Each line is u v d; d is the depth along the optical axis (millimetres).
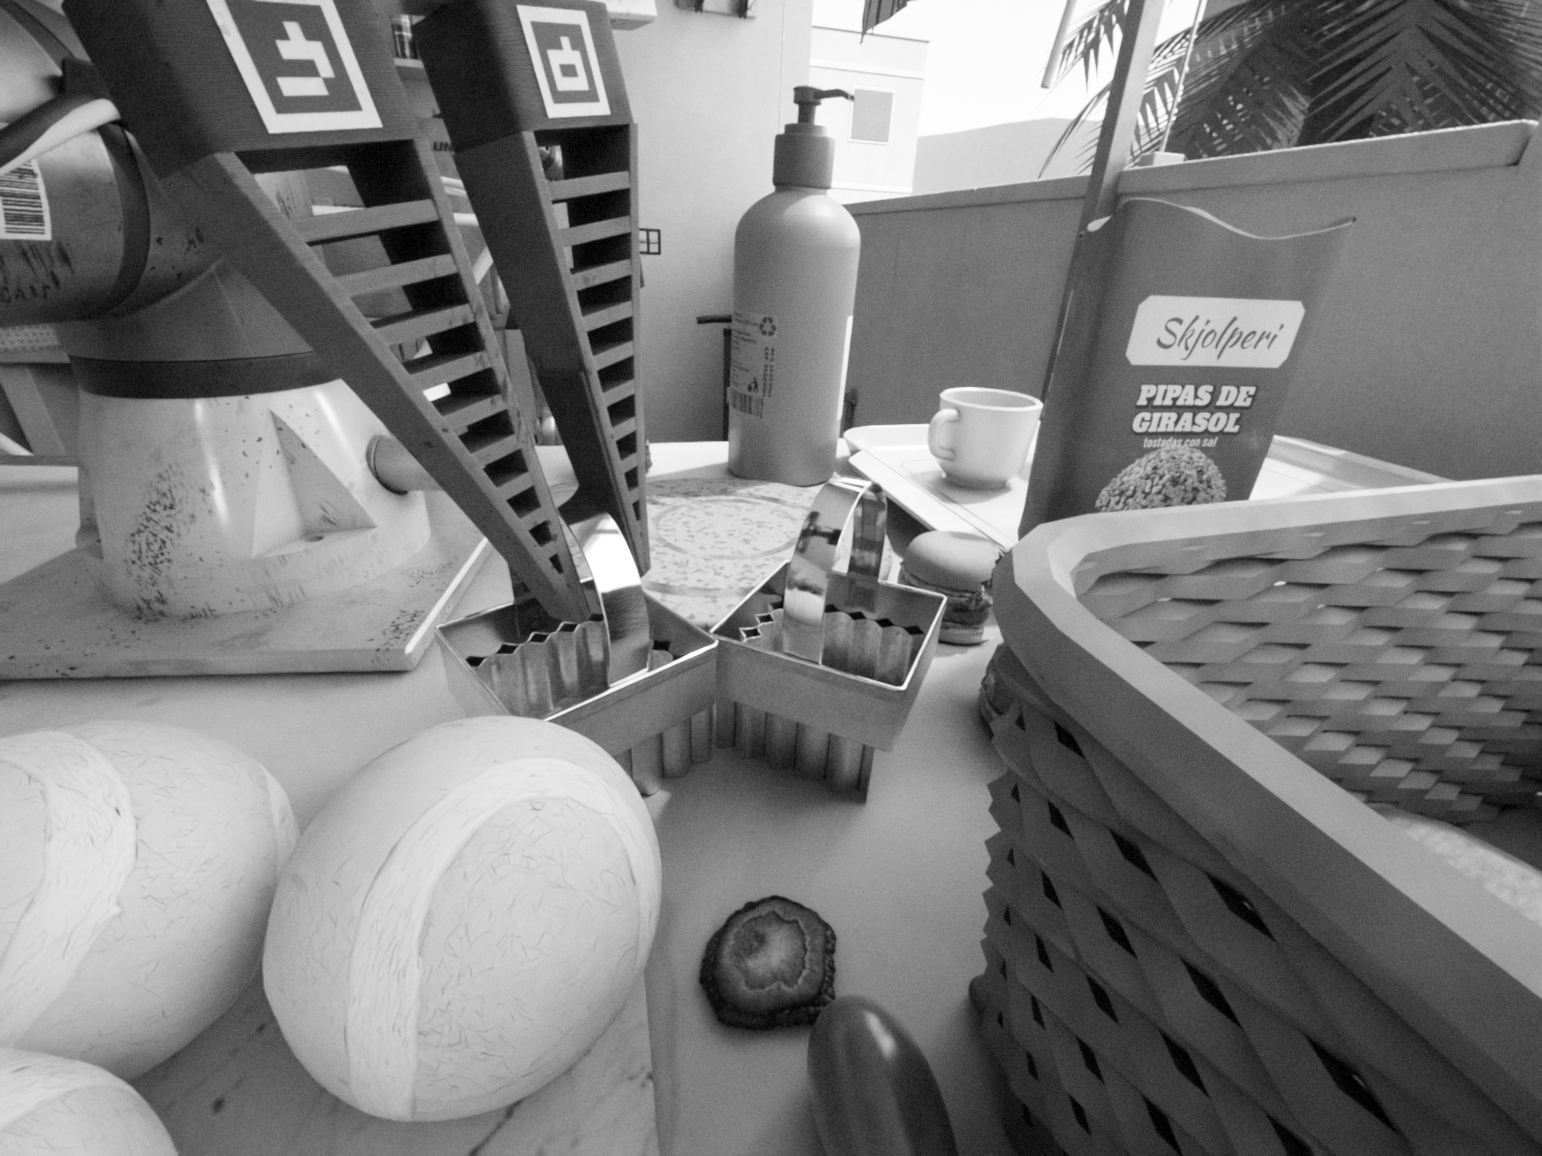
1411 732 165
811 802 198
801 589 178
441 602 275
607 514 169
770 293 396
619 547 166
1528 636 170
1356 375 620
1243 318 297
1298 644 144
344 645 242
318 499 272
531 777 113
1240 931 66
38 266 178
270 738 212
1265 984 63
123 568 246
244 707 225
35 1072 82
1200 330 297
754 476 453
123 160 190
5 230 167
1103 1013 91
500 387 137
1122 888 80
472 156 140
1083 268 298
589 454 169
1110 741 75
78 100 173
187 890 110
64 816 104
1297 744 151
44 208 173
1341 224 297
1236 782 61
